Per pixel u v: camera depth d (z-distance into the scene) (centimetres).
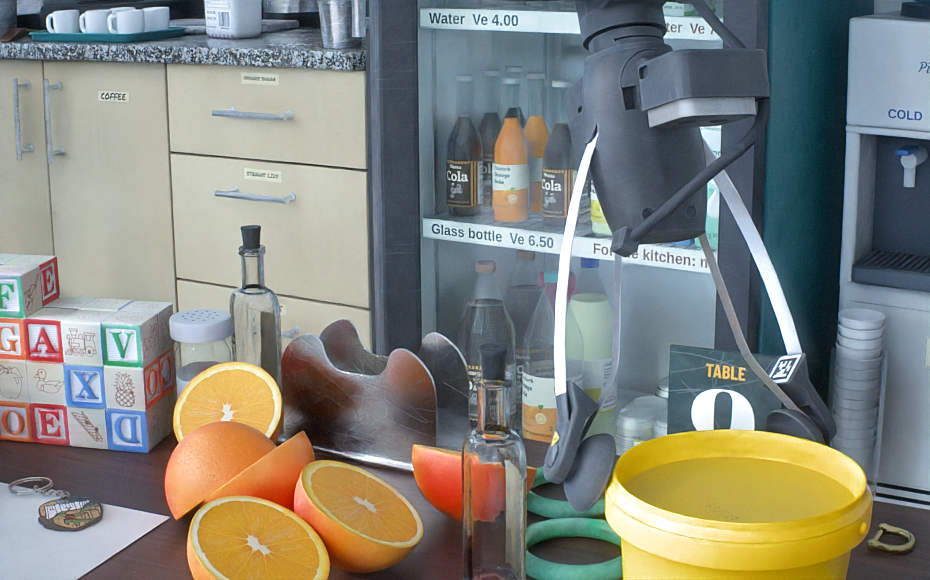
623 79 72.4
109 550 81.4
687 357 83.7
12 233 288.1
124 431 97.2
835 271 239.5
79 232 277.0
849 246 222.7
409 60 122.1
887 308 220.9
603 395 70.3
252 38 263.0
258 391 94.4
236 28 260.9
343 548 75.8
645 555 64.9
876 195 229.6
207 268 260.7
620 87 72.3
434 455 82.9
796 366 73.1
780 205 210.1
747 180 199.0
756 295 205.3
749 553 61.2
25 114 278.7
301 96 241.2
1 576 77.5
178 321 96.9
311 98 240.1
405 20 121.2
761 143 199.8
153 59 252.6
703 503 67.1
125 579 77.9
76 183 274.7
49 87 269.2
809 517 65.2
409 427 93.5
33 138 278.8
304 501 76.6
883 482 227.3
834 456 69.7
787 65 206.1
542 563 77.7
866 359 212.9
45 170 278.7
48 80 268.6
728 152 68.3
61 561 79.7
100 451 97.4
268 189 249.1
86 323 95.6
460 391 96.0
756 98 67.7
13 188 285.1
